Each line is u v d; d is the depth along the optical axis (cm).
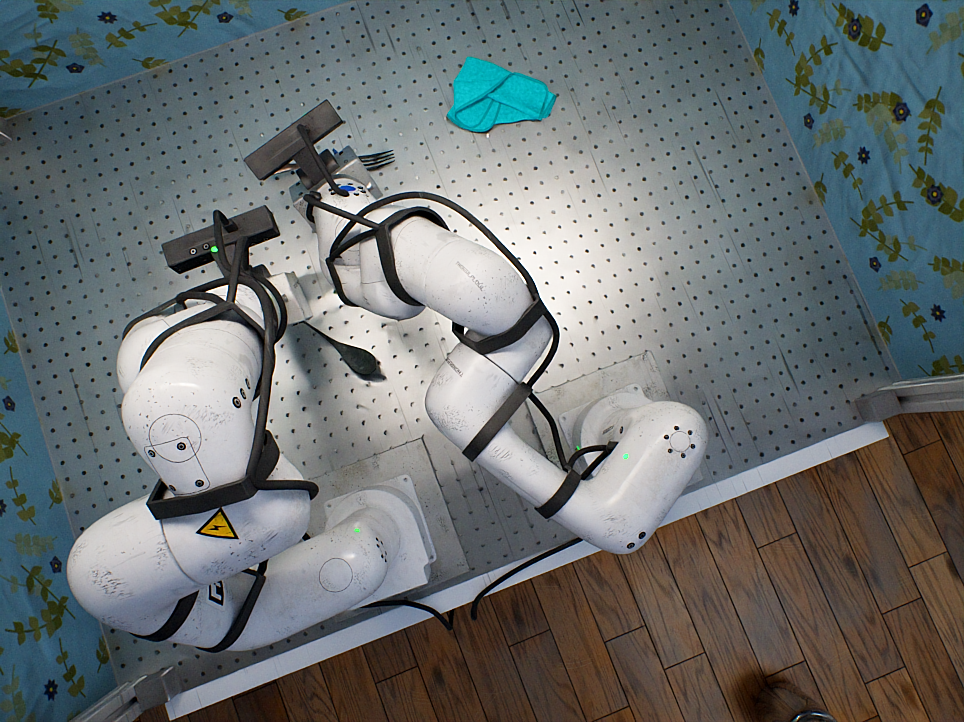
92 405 89.9
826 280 93.0
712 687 170.8
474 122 95.0
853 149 84.0
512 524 88.4
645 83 96.5
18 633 72.3
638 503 59.7
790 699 160.2
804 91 89.0
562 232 93.5
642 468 60.4
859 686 171.1
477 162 94.7
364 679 170.3
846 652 172.2
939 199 73.8
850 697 170.8
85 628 83.1
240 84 95.9
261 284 64.5
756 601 173.6
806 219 94.1
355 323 91.6
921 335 84.3
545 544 88.1
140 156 94.4
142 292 91.9
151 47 91.8
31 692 71.0
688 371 92.4
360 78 96.2
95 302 91.7
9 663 69.6
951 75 66.8
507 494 88.9
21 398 87.3
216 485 40.2
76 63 89.6
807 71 87.0
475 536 88.2
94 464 88.9
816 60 84.6
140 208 93.4
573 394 89.3
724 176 94.8
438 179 94.4
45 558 80.7
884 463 178.4
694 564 174.6
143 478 88.7
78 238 92.8
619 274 92.8
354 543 60.3
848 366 92.1
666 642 172.1
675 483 60.5
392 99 95.8
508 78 95.3
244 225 68.6
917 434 179.5
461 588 87.6
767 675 171.3
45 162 94.2
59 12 80.6
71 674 77.8
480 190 94.2
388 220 61.5
